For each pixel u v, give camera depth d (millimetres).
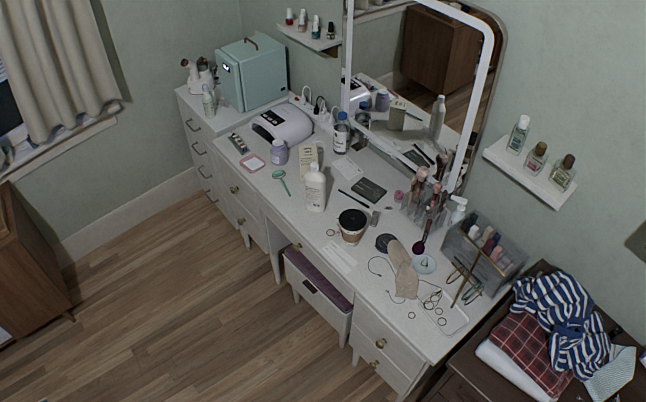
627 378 862
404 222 1404
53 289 1619
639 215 843
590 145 894
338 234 1370
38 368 1666
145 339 1853
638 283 914
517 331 939
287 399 1694
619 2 644
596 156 892
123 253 2191
